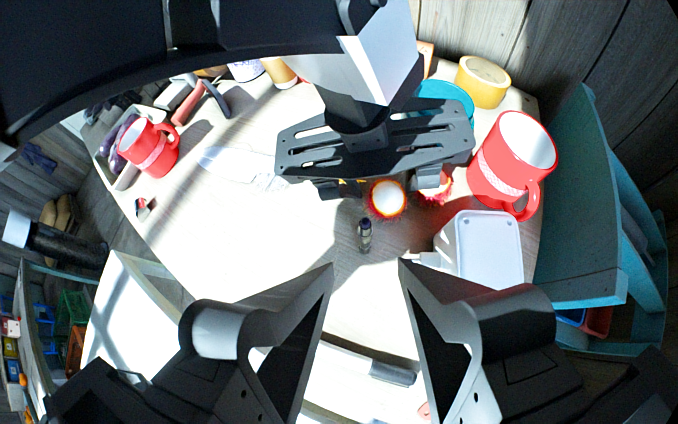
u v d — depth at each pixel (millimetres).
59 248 838
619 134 177
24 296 383
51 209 1282
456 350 59
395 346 194
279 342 54
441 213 239
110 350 217
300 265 243
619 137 181
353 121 112
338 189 190
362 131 112
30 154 989
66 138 1455
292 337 78
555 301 162
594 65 144
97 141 513
